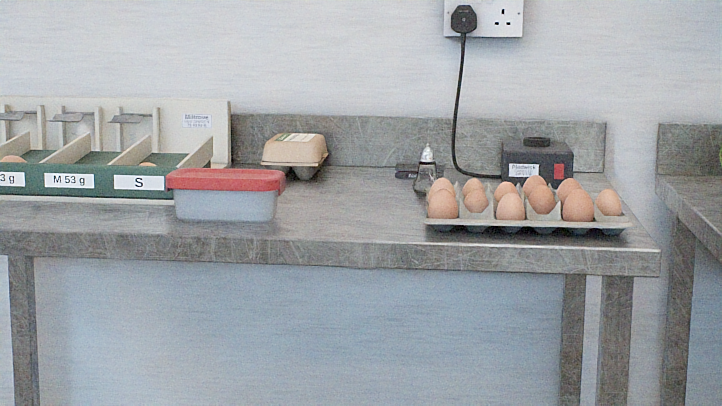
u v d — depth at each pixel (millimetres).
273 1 2170
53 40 2224
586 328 2232
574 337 2145
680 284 2108
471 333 2256
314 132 2180
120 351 2332
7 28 2228
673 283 2109
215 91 2213
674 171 2130
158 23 2199
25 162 1790
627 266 1505
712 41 2108
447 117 2156
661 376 2236
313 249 1541
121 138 2142
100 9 2204
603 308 1551
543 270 1516
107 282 2307
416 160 2171
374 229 1602
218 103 2125
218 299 2292
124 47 2214
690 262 2098
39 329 2340
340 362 2292
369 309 2266
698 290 2197
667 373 2142
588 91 2146
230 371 2318
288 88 2199
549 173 1932
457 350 2265
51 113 2159
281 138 2045
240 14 2181
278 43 2184
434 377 2280
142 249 1563
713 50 2111
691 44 2113
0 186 1786
